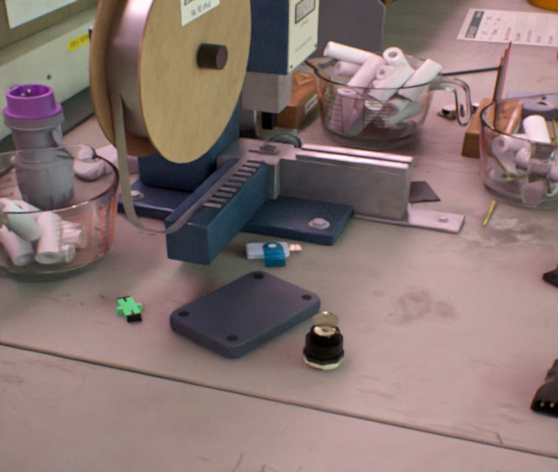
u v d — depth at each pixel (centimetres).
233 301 82.4
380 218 99.4
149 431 70.0
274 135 111.6
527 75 142.2
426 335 81.3
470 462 67.3
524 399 73.7
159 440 69.1
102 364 77.7
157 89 66.8
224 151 100.7
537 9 175.5
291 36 87.1
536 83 139.0
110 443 68.8
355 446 68.7
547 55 150.9
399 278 89.7
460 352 79.2
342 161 96.6
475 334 81.5
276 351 79.1
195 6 69.3
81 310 84.3
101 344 79.7
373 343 80.2
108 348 79.2
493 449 68.6
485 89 136.6
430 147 117.6
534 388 74.9
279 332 80.2
